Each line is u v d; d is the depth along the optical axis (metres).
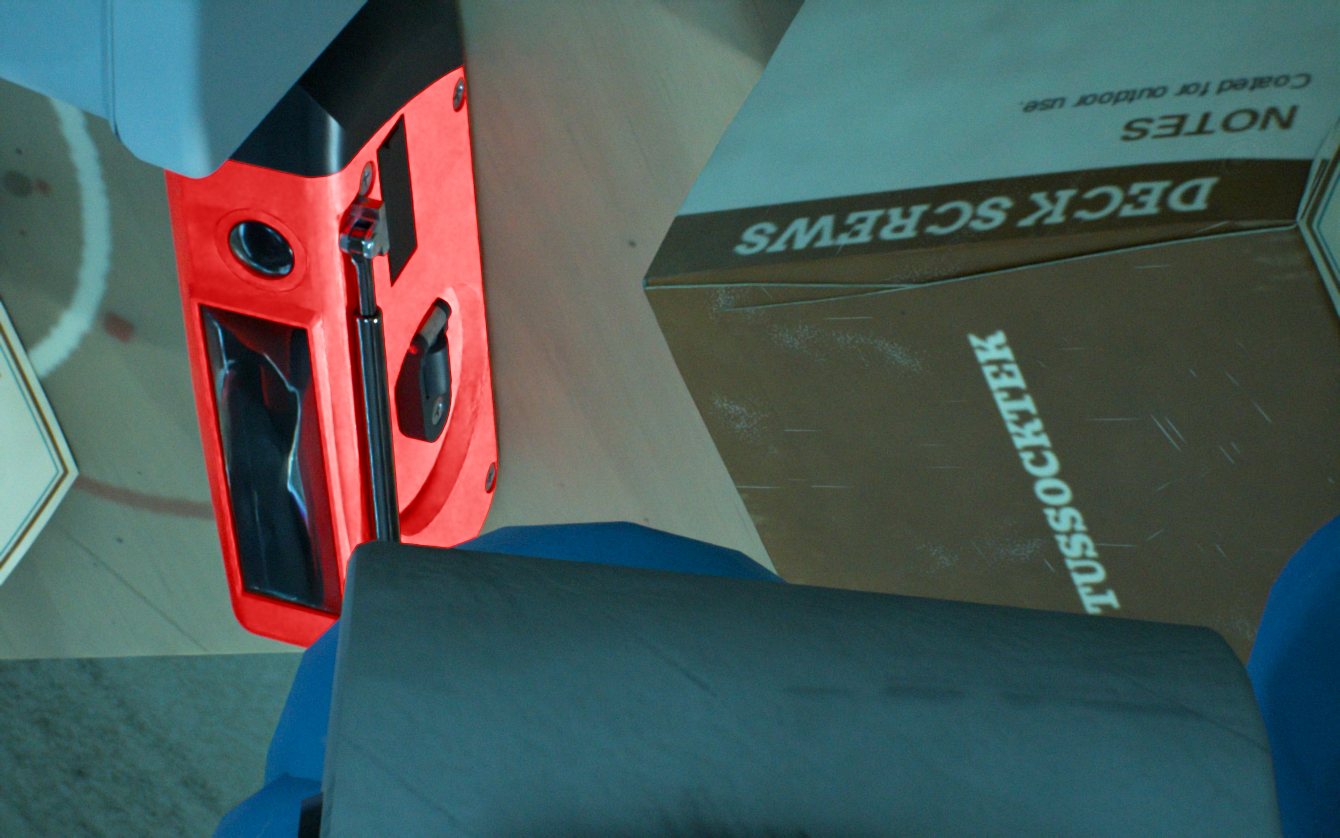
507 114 0.578
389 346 0.565
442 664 0.081
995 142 0.427
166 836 2.068
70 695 2.014
